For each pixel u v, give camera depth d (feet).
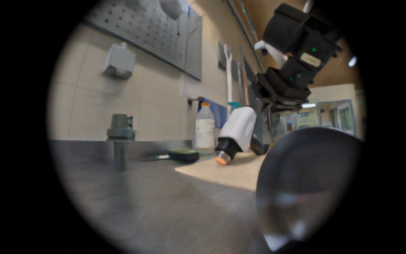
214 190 0.546
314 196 0.253
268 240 0.216
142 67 1.393
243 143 1.027
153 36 1.453
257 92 0.726
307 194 0.268
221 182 0.617
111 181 0.551
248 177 0.675
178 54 1.843
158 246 0.211
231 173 0.769
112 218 0.279
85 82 0.884
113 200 0.378
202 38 2.605
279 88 0.602
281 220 0.261
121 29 1.092
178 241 0.234
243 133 1.031
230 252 0.202
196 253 0.201
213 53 2.985
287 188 0.309
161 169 0.882
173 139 1.739
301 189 0.284
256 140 1.275
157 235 0.247
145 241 0.220
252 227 0.280
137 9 1.232
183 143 1.798
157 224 0.290
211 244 0.228
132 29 1.201
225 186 0.592
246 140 1.050
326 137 0.219
